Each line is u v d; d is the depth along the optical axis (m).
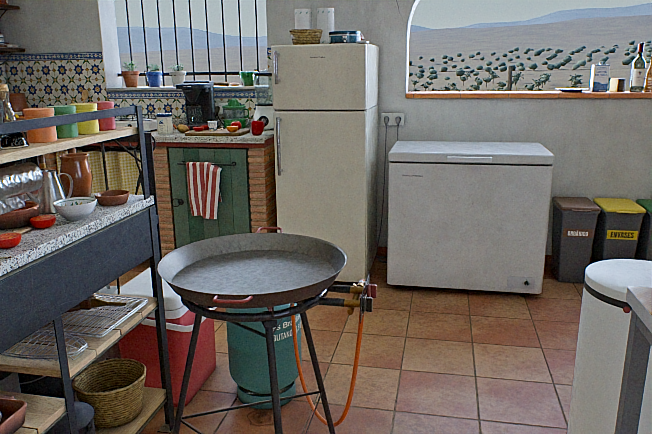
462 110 3.716
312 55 3.197
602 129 3.567
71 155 1.919
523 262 3.242
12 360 1.602
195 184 3.532
